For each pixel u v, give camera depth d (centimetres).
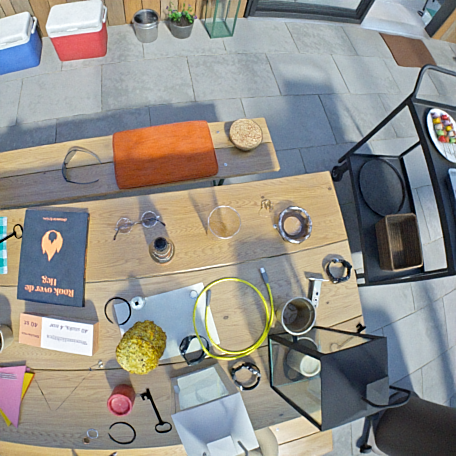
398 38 231.4
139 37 200.7
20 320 61.2
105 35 193.2
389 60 217.9
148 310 70.5
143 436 57.1
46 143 171.2
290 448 76.9
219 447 34.4
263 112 186.1
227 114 184.0
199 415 40.8
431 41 240.8
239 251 77.2
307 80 199.2
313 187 85.1
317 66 205.6
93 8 171.8
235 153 121.5
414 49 228.9
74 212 76.9
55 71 192.7
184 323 69.6
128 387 61.0
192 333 68.7
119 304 70.6
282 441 78.3
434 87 212.0
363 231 137.7
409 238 131.5
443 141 92.8
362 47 220.1
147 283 73.1
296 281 74.5
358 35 226.2
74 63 195.6
